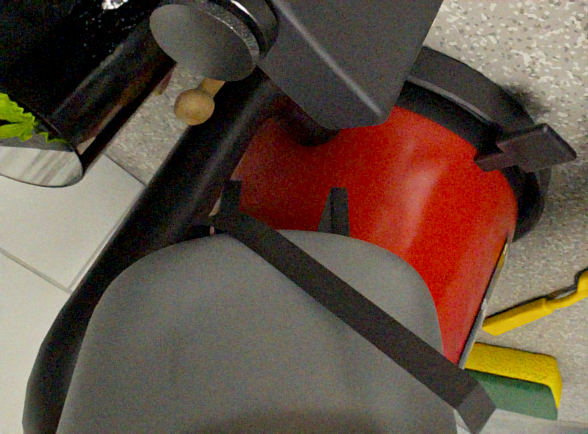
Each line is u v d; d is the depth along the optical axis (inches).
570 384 23.65
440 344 5.90
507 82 13.25
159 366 4.65
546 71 12.76
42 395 7.14
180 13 5.40
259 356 4.74
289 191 11.33
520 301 19.99
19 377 16.97
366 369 4.96
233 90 9.74
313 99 6.82
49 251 18.16
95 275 7.82
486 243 12.48
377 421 4.67
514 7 11.82
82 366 4.93
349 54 6.55
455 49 12.96
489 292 12.72
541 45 12.31
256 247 5.49
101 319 5.17
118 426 4.35
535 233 17.03
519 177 13.90
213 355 4.70
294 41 6.24
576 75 12.63
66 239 18.58
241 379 4.58
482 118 13.22
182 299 5.05
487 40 12.57
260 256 5.41
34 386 7.19
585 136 13.83
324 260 5.58
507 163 12.40
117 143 19.30
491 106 12.91
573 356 21.87
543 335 21.30
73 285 18.47
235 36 5.45
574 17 11.63
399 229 11.22
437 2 7.98
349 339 5.09
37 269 17.83
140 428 4.30
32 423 7.14
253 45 5.58
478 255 12.23
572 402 24.86
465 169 12.44
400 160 11.86
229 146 9.29
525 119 13.54
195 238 6.24
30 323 17.43
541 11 11.72
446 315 11.30
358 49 6.67
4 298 17.08
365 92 6.61
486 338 22.62
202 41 5.53
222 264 5.31
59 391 7.14
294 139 12.03
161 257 5.46
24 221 17.83
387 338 4.92
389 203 11.37
